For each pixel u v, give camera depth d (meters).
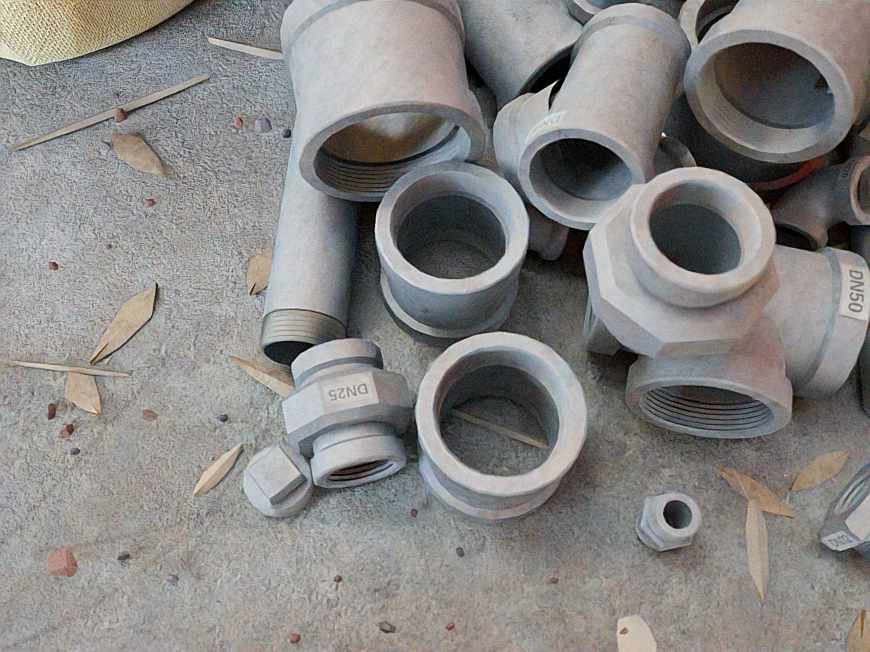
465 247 0.448
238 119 0.476
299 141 0.362
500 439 0.403
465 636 0.365
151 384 0.413
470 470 0.330
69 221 0.452
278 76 0.496
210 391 0.412
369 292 0.436
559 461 0.332
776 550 0.382
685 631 0.367
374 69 0.347
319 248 0.400
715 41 0.336
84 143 0.474
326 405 0.347
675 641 0.365
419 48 0.355
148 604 0.369
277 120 0.482
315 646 0.363
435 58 0.358
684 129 0.433
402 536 0.383
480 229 0.424
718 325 0.301
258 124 0.477
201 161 0.470
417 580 0.375
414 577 0.375
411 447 0.401
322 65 0.357
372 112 0.341
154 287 0.431
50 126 0.479
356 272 0.441
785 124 0.369
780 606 0.372
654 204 0.306
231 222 0.453
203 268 0.441
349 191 0.407
